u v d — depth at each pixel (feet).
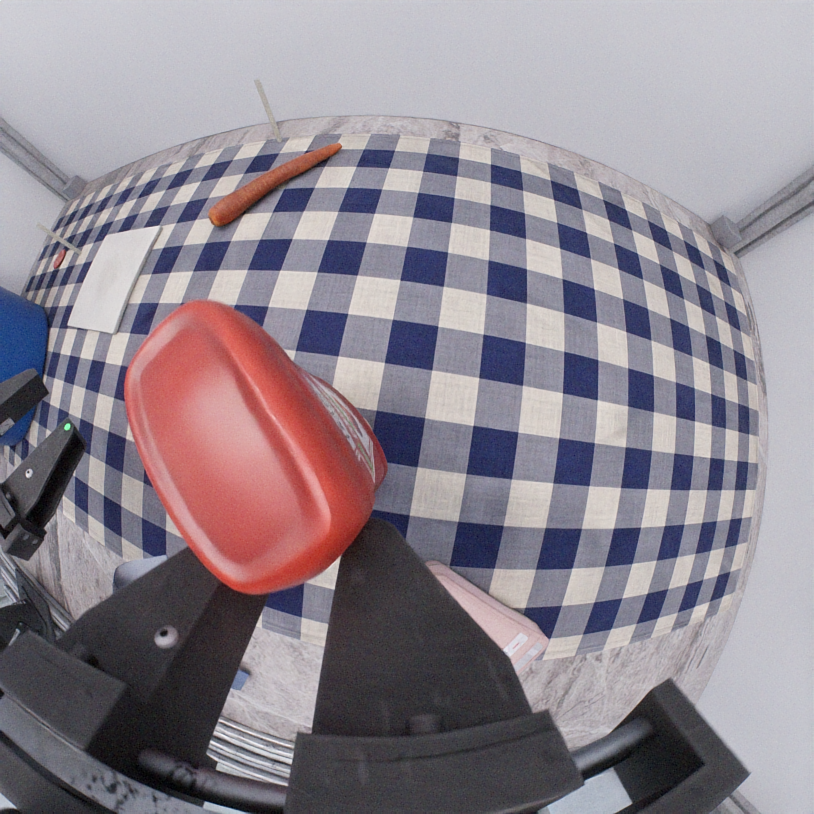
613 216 0.843
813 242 0.383
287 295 0.778
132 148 0.853
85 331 0.775
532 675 0.615
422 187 0.840
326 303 0.774
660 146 0.660
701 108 0.398
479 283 0.784
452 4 0.385
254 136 0.915
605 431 0.725
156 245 0.824
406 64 0.653
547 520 0.691
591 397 0.738
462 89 0.740
